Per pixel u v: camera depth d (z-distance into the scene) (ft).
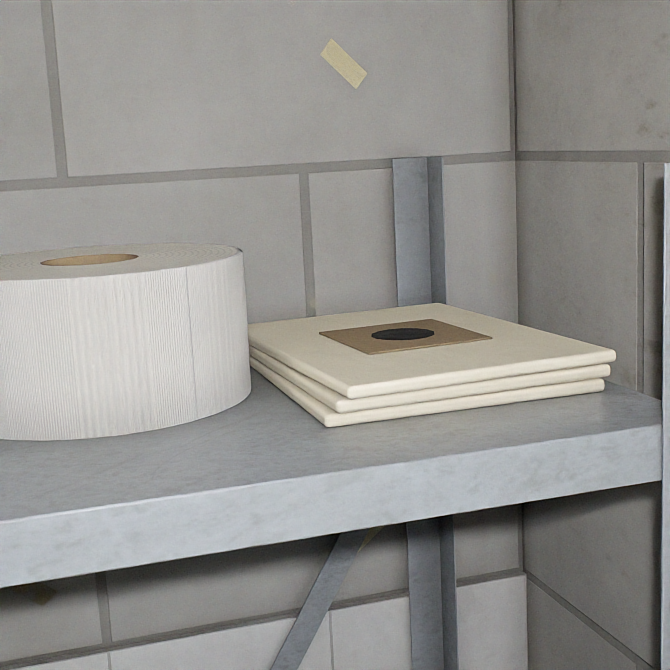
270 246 3.025
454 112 3.129
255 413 2.132
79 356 1.979
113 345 1.988
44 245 2.838
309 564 3.219
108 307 1.974
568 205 2.942
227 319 2.160
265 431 1.997
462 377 2.057
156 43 2.842
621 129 2.659
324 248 3.075
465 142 3.154
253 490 1.697
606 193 2.754
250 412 2.142
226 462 1.816
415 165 3.070
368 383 1.995
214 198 2.955
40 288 1.954
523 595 3.436
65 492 1.700
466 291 3.232
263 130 2.966
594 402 2.087
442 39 3.082
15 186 2.792
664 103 2.481
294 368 2.250
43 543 1.609
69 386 1.987
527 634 3.465
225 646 3.150
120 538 1.644
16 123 2.768
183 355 2.063
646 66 2.533
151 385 2.030
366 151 3.066
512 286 3.277
